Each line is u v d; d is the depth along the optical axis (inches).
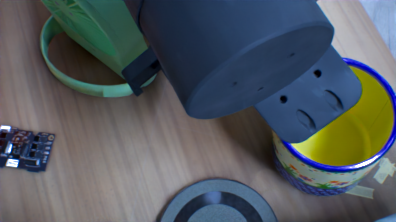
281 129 9.35
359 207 15.03
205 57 6.23
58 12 16.71
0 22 19.38
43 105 17.75
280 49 6.50
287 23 6.09
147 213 15.80
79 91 16.58
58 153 16.98
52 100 17.78
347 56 16.94
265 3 6.17
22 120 17.63
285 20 6.10
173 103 17.12
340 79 9.04
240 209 14.87
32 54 18.63
